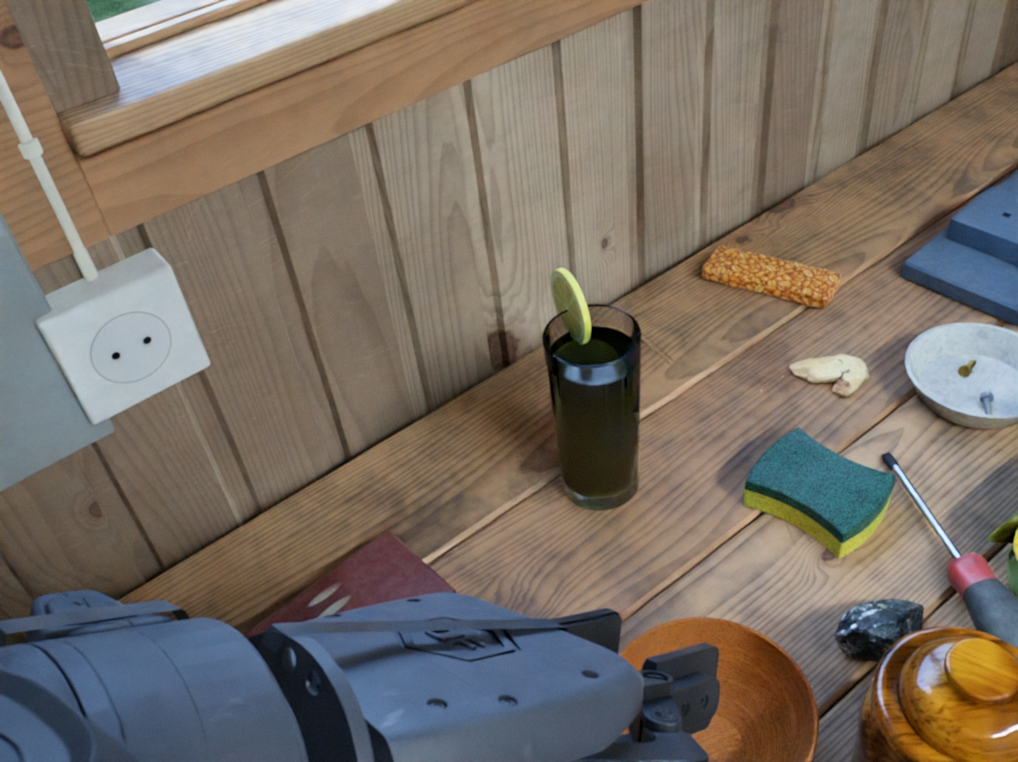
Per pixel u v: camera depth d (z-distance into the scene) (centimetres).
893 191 101.0
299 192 67.2
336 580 69.3
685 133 89.7
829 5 94.8
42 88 53.1
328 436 81.2
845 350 84.2
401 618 32.6
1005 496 71.0
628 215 91.4
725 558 69.5
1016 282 85.7
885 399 79.5
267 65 58.9
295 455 79.0
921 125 110.1
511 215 81.0
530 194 81.1
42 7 51.9
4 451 60.5
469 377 87.6
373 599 67.8
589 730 28.2
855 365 81.9
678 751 29.6
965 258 88.9
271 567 73.1
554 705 27.4
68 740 13.9
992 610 61.3
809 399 80.3
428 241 76.7
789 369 83.2
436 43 67.4
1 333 56.8
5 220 55.3
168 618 26.6
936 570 67.0
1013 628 60.0
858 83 103.2
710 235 100.0
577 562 70.6
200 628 24.7
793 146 101.4
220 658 23.5
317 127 64.8
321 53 60.8
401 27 63.4
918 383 76.7
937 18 106.6
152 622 26.0
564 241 87.7
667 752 29.4
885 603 63.2
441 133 72.4
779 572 68.2
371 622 29.4
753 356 84.8
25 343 58.0
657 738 30.4
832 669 62.4
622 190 88.1
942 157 104.8
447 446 80.5
